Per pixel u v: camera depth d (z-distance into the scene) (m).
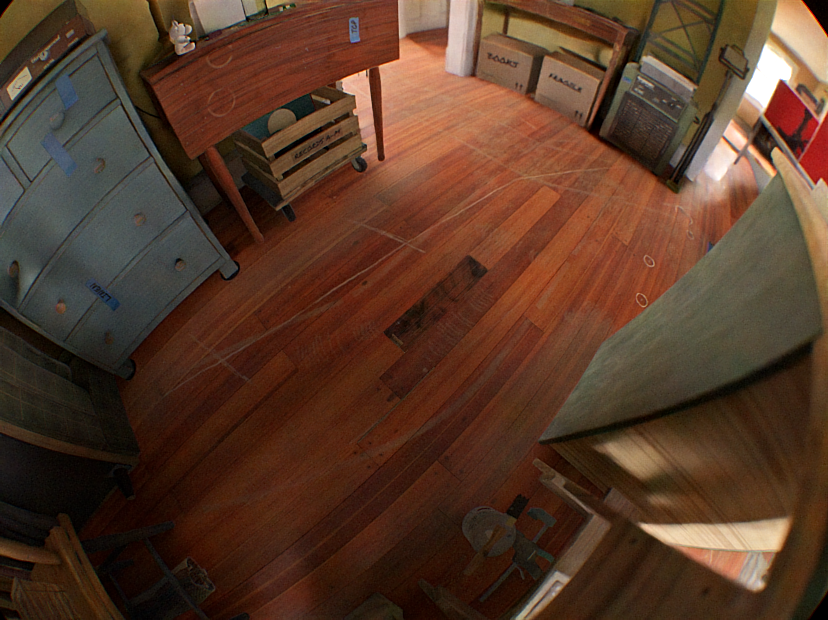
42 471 0.319
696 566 0.103
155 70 0.424
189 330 0.928
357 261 1.035
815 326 0.091
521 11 1.384
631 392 0.451
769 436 0.162
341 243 1.071
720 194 1.347
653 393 0.371
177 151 0.904
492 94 1.633
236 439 0.773
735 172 1.580
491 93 1.640
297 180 0.995
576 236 1.087
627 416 0.405
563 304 0.955
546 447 0.759
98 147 0.383
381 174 1.237
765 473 0.173
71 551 0.201
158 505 0.652
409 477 0.739
